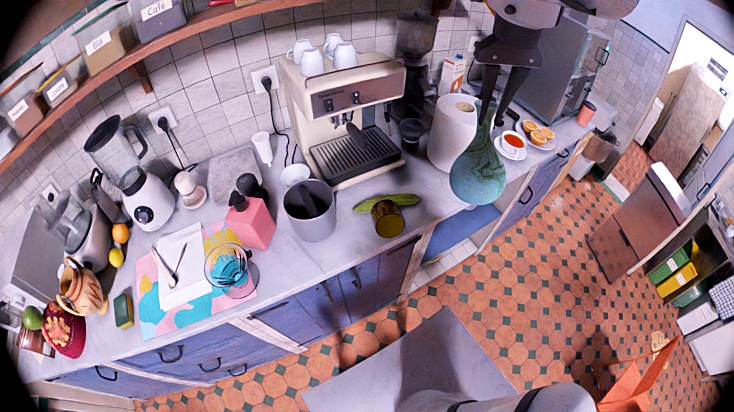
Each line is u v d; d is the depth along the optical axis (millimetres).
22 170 281
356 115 812
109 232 596
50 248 406
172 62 560
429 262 1392
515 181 1104
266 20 643
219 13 413
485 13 1004
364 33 843
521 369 1147
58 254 450
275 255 636
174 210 707
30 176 321
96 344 366
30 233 303
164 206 650
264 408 998
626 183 2163
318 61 552
